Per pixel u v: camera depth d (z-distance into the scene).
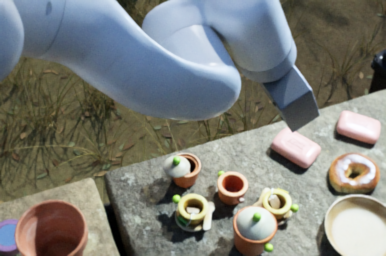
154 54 0.431
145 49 0.428
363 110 1.102
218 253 0.864
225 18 0.498
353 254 0.861
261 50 0.536
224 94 0.491
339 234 0.888
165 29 0.514
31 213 0.796
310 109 0.635
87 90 2.057
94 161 1.885
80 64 0.437
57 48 0.411
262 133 1.049
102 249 0.862
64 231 0.842
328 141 1.039
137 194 0.940
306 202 0.938
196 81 0.458
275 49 0.545
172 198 0.898
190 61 0.488
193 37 0.501
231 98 0.503
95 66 0.434
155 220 0.904
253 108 2.090
